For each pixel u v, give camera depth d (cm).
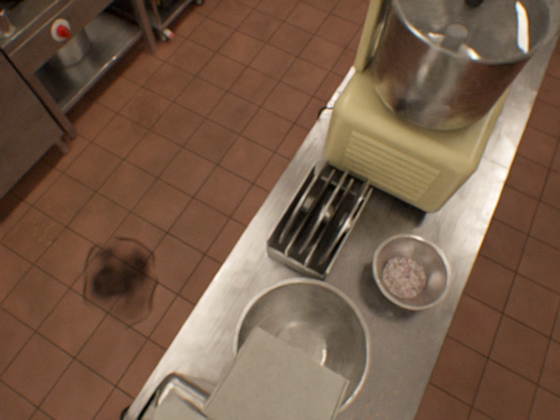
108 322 159.5
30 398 147.5
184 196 183.3
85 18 163.9
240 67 216.0
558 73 219.8
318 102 207.4
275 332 75.6
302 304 75.3
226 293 79.2
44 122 165.3
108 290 164.6
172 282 166.8
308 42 225.0
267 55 220.0
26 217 177.2
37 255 170.2
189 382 50.3
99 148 192.9
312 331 76.3
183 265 169.9
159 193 183.6
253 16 232.3
